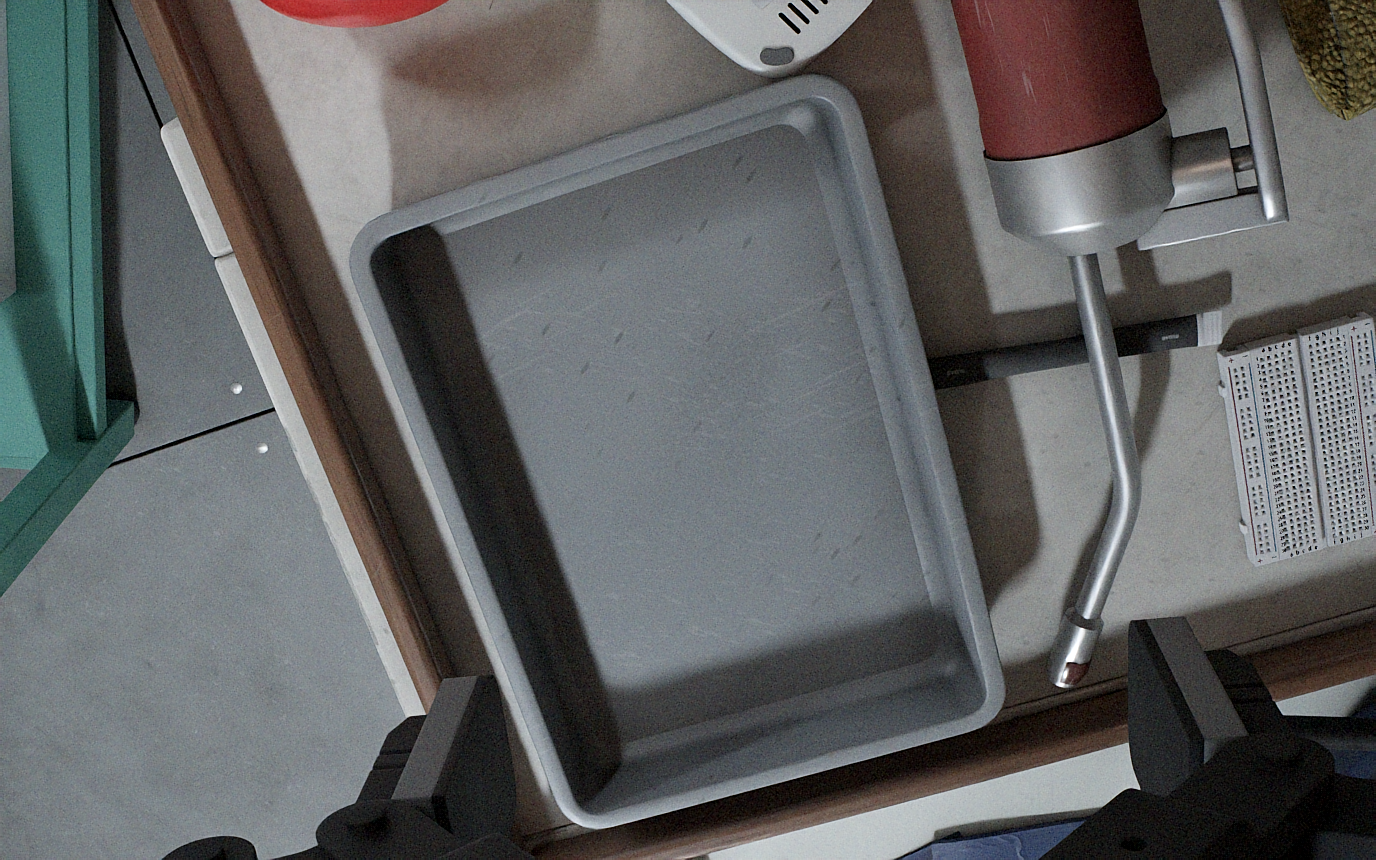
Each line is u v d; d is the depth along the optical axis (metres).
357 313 0.566
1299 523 0.567
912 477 0.573
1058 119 0.468
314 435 0.562
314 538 1.606
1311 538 0.569
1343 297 0.536
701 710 0.624
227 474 1.581
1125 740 0.594
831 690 0.616
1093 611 0.573
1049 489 0.577
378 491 0.588
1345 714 0.740
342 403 0.573
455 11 0.516
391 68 0.526
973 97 0.516
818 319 0.551
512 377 0.569
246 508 1.596
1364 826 0.161
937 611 0.598
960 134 0.522
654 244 0.543
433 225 0.544
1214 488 0.572
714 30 0.485
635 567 0.599
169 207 1.462
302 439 0.596
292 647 1.663
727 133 0.524
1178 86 0.509
